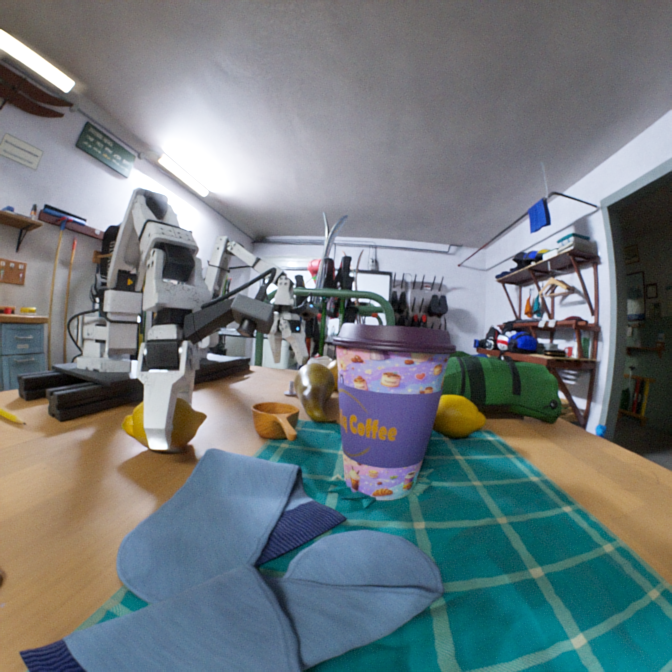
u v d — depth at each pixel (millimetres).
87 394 250
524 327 2833
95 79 866
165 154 2048
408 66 1158
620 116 878
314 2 725
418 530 147
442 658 54
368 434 179
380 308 973
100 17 393
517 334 2332
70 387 239
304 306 633
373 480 182
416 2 677
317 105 1595
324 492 191
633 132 932
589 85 797
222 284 610
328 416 389
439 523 153
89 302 1661
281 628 64
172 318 235
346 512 167
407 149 2065
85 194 1412
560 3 351
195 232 3030
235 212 3649
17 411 183
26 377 222
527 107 1238
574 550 98
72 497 111
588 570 78
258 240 4751
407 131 1820
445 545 130
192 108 1495
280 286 566
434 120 1636
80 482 130
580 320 1851
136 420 197
